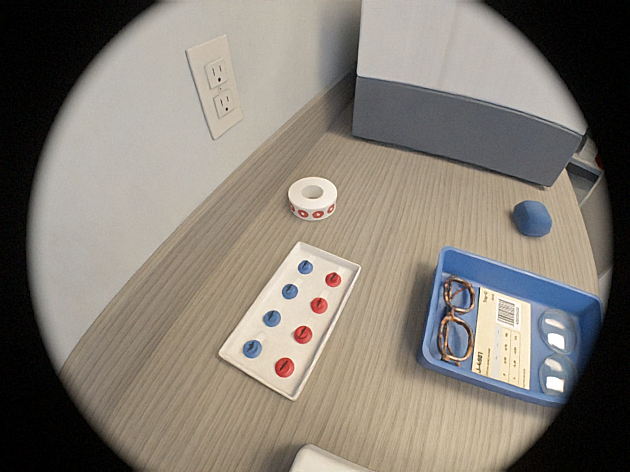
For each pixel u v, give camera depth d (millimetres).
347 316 350
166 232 309
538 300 347
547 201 495
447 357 289
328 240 433
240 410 279
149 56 211
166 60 229
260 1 310
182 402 281
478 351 311
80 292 222
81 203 202
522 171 509
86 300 230
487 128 480
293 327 338
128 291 263
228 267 401
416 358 314
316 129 596
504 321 335
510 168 516
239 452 252
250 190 422
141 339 292
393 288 376
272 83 410
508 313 341
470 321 338
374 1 393
